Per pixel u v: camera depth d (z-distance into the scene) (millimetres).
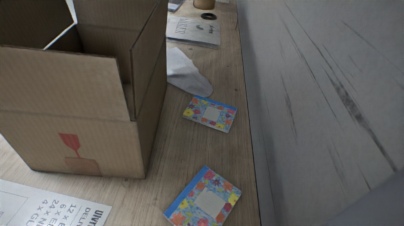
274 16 599
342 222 112
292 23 461
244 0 1218
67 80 226
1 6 292
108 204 346
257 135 611
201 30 815
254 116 671
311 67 354
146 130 345
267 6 690
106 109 259
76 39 466
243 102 565
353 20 266
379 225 91
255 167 590
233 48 777
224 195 369
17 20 317
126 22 454
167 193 369
